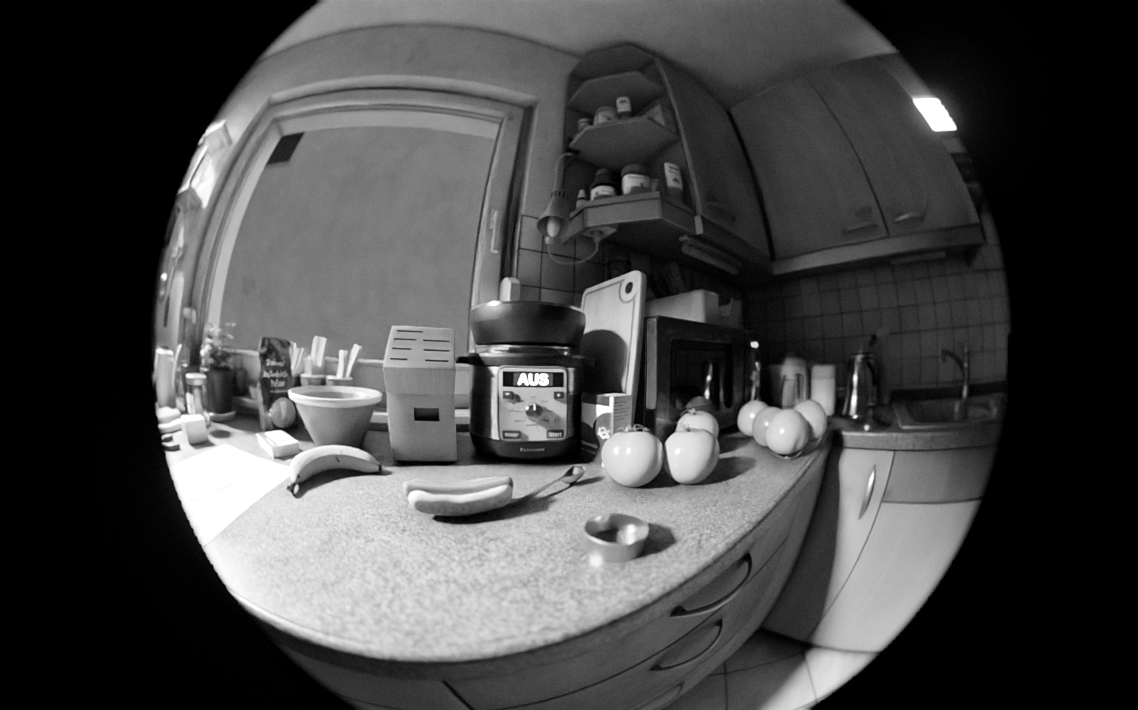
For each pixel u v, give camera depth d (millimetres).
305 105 336
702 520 248
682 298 699
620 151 775
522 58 747
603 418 455
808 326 991
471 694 70
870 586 188
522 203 770
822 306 925
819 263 712
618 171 889
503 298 712
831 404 597
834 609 248
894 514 242
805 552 442
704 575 170
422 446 383
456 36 582
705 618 215
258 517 85
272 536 80
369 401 379
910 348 524
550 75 813
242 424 243
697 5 443
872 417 403
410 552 165
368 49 383
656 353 507
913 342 510
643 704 168
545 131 791
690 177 668
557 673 112
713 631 237
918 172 236
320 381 449
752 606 319
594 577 171
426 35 509
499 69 698
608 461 359
